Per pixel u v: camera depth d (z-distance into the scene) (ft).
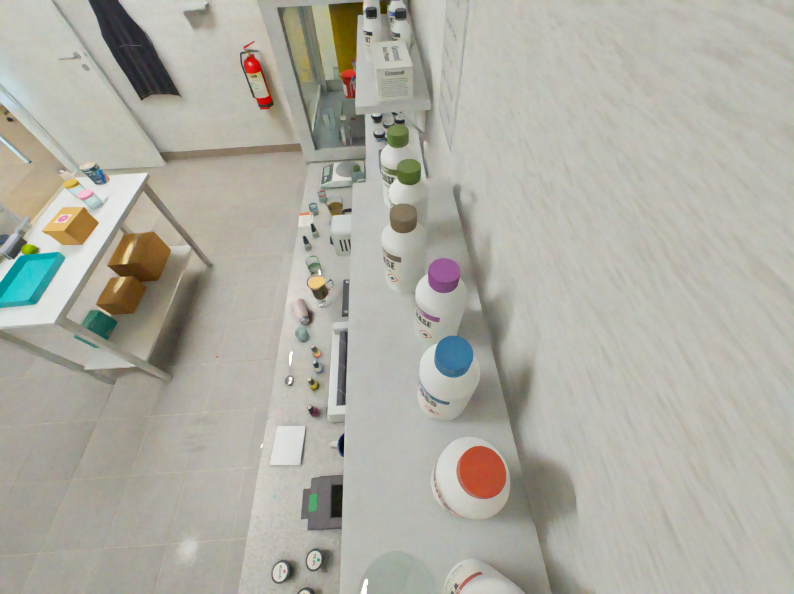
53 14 7.986
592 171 0.765
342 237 3.301
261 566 2.878
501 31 1.267
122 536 5.451
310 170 6.221
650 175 0.597
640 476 0.675
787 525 0.417
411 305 1.715
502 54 1.273
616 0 0.652
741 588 0.482
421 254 1.538
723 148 0.465
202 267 8.809
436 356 1.024
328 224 5.350
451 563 1.111
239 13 8.565
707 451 0.521
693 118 0.507
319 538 2.978
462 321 1.650
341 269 4.793
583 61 0.770
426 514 1.193
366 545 1.147
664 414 0.602
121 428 6.458
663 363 0.596
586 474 0.878
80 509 5.693
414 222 1.411
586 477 0.879
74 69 8.979
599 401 0.798
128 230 7.631
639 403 0.664
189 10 8.186
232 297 8.201
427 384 1.112
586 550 0.904
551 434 1.072
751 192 0.433
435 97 2.938
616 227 0.696
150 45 8.890
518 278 1.265
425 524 1.176
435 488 1.059
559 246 0.939
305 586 2.792
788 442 0.410
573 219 0.858
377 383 1.480
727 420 0.486
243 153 11.818
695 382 0.534
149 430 6.417
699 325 0.520
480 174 1.685
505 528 1.161
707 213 0.495
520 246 1.224
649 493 0.653
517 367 1.341
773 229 0.411
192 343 7.492
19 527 5.572
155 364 7.223
